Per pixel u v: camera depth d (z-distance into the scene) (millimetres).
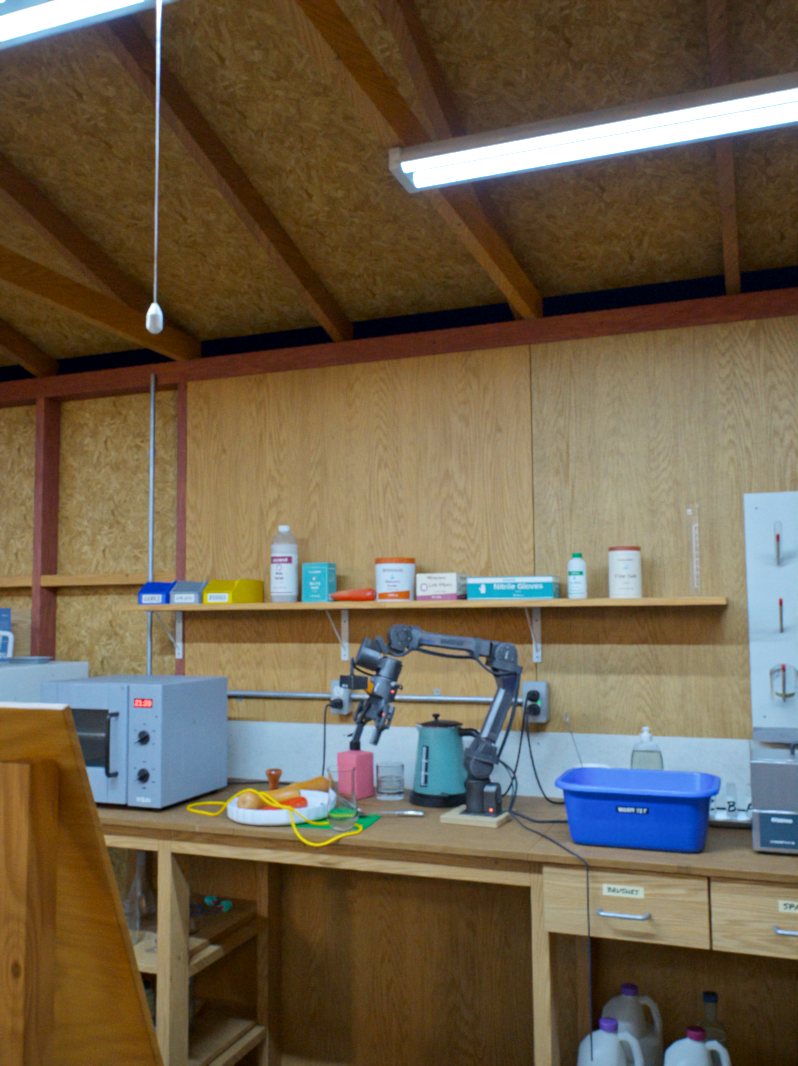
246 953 3005
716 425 2615
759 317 2596
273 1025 2895
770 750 2173
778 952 1896
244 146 2418
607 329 2742
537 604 2544
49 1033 438
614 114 1628
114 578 3290
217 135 2390
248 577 3102
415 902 2820
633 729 2634
